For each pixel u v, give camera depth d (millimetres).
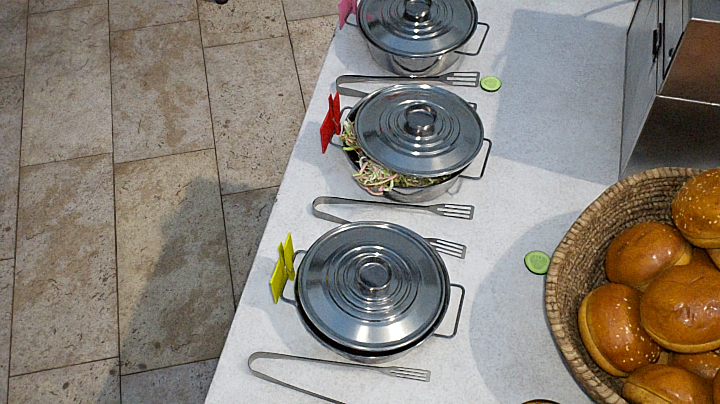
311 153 1153
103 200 2140
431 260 973
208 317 1936
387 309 920
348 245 968
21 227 2094
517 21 1304
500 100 1206
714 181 891
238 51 2454
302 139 1168
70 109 2328
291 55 2441
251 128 2276
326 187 1118
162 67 2420
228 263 2023
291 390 949
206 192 2150
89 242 2064
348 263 948
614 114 1187
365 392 946
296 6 2566
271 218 1090
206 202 2131
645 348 866
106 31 2513
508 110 1195
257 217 2101
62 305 1960
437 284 955
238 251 2042
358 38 1287
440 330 990
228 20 2534
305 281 941
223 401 942
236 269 2012
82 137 2266
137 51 2460
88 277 2005
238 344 983
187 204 2128
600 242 977
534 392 943
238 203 2128
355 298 922
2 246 2060
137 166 2204
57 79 2397
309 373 960
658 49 986
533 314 1001
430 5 1202
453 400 939
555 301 867
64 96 2357
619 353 864
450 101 1111
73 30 2517
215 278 1998
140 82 2385
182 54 2450
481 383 950
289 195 1111
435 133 1055
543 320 996
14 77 2404
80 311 1950
